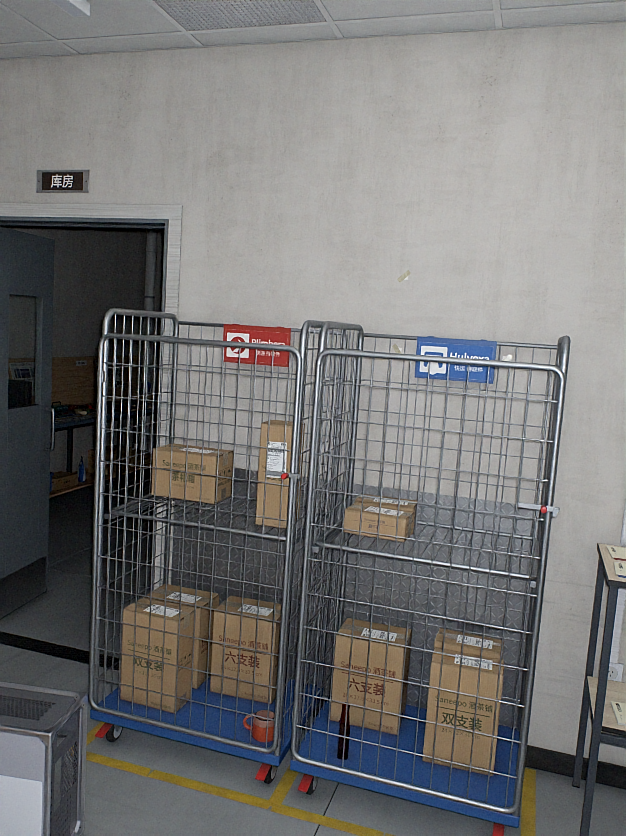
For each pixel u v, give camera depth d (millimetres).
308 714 2873
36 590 4202
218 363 3109
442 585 2900
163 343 3168
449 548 2839
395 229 2823
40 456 4122
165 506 3243
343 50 2818
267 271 3001
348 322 2917
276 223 2969
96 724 2962
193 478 2910
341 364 2892
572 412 2689
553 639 2790
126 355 7730
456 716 2320
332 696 2794
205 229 3068
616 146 2558
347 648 2757
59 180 3257
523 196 2668
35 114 3267
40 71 3238
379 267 2857
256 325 3039
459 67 2693
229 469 3003
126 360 7706
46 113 3249
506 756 2640
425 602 2928
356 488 2971
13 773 2076
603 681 2300
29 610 4051
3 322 3680
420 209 2787
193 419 3172
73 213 3243
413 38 2734
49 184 3275
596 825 2535
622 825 2544
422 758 2577
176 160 3078
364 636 2764
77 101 3196
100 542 2694
